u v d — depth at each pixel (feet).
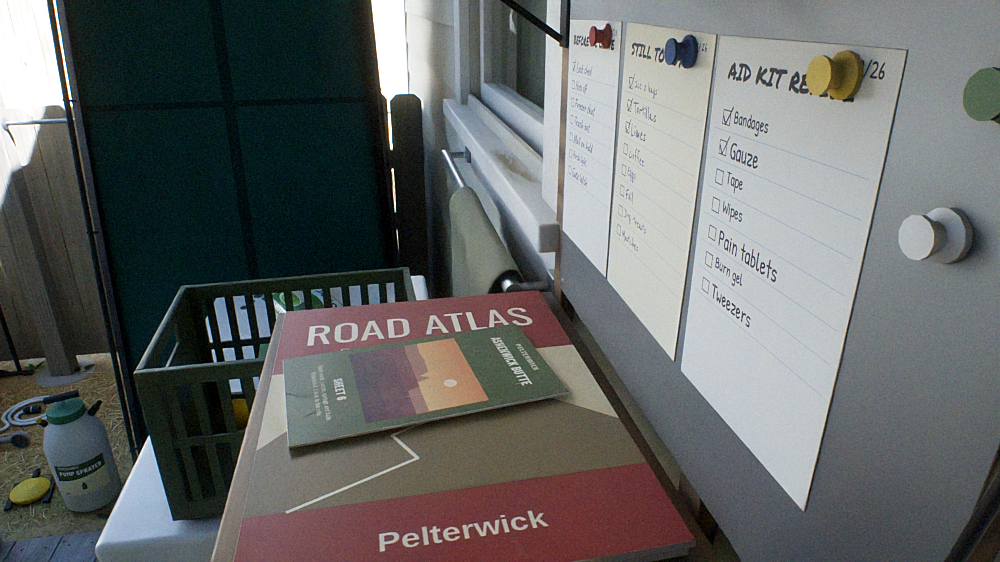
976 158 0.683
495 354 1.990
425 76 8.797
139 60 5.710
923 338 0.773
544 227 2.395
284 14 5.812
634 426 1.749
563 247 2.345
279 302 5.277
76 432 6.670
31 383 9.394
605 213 1.866
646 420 1.839
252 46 5.854
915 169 0.767
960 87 0.695
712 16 1.204
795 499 1.050
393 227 6.639
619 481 1.490
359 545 1.309
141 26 5.619
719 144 1.211
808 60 0.941
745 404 1.185
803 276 0.993
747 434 1.185
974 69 0.676
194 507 3.137
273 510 1.397
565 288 2.358
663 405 1.564
